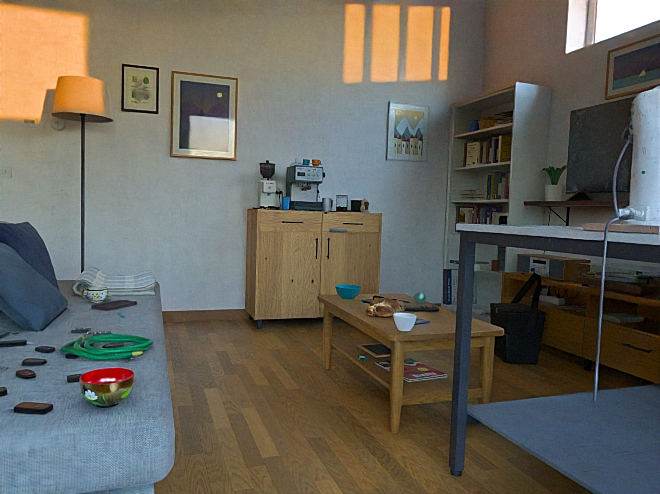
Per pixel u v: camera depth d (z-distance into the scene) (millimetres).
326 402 2457
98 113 3394
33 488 1056
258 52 4146
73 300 2520
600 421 1732
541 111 3946
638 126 1203
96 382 1252
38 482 1058
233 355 3193
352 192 4487
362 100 4455
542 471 1855
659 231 1100
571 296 3712
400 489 1702
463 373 1775
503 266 4322
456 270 4728
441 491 1698
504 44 4518
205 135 4046
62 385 1340
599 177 3304
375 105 4497
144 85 3880
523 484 1760
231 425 2161
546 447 1521
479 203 4774
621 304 3165
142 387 1347
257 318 3872
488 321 4228
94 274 2957
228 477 1742
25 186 3693
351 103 4426
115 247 3911
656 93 1181
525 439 1571
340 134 4414
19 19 3608
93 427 1110
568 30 3838
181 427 2125
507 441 2094
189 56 3982
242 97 4131
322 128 4360
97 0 3753
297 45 4242
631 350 2789
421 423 2246
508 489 1724
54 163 3741
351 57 4396
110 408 1198
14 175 3666
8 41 3596
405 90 4577
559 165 3895
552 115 3968
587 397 1962
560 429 1655
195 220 4084
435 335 2105
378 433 2130
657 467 1419
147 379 1409
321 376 2842
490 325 2299
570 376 2992
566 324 3226
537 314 3180
